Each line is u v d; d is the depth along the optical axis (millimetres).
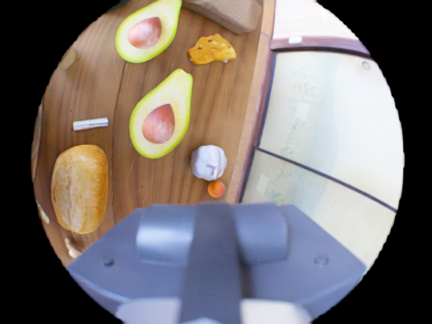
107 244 61
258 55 1085
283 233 57
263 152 1244
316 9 666
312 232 71
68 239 155
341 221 734
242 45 230
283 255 54
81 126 139
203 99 229
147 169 216
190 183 261
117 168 191
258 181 1280
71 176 127
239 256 55
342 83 741
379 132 571
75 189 129
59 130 130
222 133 265
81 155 134
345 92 736
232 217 64
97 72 139
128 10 120
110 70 148
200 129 242
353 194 693
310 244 61
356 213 660
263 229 59
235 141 285
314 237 66
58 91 112
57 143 132
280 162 1121
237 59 235
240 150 1275
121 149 188
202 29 188
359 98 660
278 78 1148
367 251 528
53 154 131
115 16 114
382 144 559
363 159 673
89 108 149
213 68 220
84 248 181
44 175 124
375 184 597
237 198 1432
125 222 88
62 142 137
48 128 117
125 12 119
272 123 1217
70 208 124
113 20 116
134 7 122
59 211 118
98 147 159
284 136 1133
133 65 161
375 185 596
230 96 251
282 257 54
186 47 188
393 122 467
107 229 202
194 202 278
